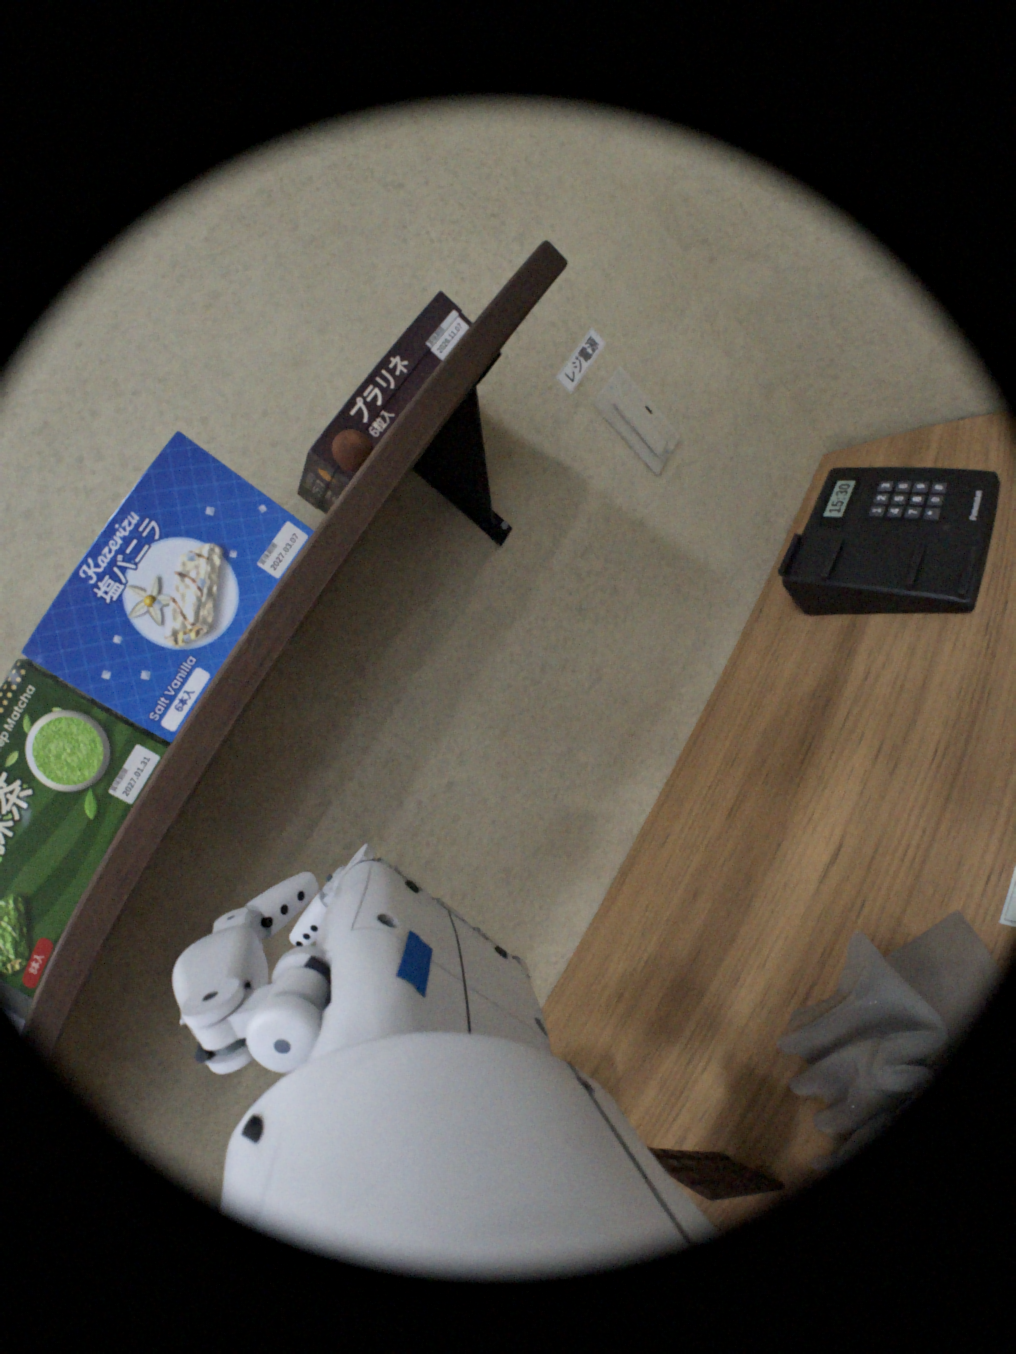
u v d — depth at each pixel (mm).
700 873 552
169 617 325
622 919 599
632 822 652
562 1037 566
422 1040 78
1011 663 397
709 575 672
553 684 583
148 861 236
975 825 364
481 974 145
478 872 563
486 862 566
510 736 565
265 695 454
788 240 522
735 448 676
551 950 616
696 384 638
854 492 580
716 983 469
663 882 583
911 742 444
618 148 523
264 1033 102
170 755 237
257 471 434
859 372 621
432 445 450
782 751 554
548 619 572
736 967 463
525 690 568
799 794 510
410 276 472
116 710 315
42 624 292
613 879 647
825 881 442
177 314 390
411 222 465
